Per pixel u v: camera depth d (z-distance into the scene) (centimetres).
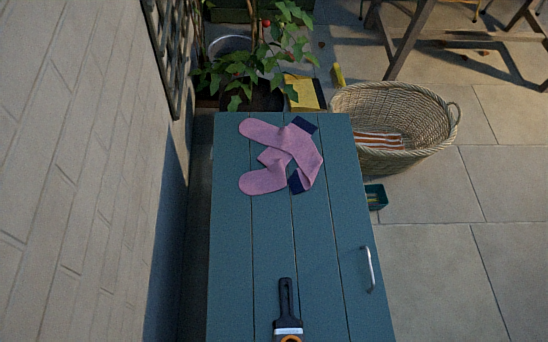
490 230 160.1
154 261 95.5
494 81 210.3
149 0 84.2
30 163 39.1
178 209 133.3
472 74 212.1
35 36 40.2
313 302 87.5
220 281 88.4
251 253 92.7
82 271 51.9
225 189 101.6
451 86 205.5
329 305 87.4
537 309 143.5
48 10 43.0
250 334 82.8
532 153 184.6
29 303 38.8
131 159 75.7
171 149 120.2
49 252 42.9
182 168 143.1
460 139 185.8
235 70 122.7
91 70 55.4
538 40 207.5
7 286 35.1
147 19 87.0
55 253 44.3
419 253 152.2
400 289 143.8
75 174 49.8
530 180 175.8
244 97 156.9
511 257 154.2
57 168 44.9
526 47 228.7
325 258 93.4
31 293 39.2
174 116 120.7
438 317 139.2
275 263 91.7
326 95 194.8
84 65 52.9
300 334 81.8
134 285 77.3
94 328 56.0
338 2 238.7
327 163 108.6
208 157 169.2
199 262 143.5
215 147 108.7
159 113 102.5
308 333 83.8
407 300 141.7
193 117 178.4
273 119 115.9
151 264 92.2
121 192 69.2
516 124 194.1
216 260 91.0
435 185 170.2
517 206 167.6
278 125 114.7
